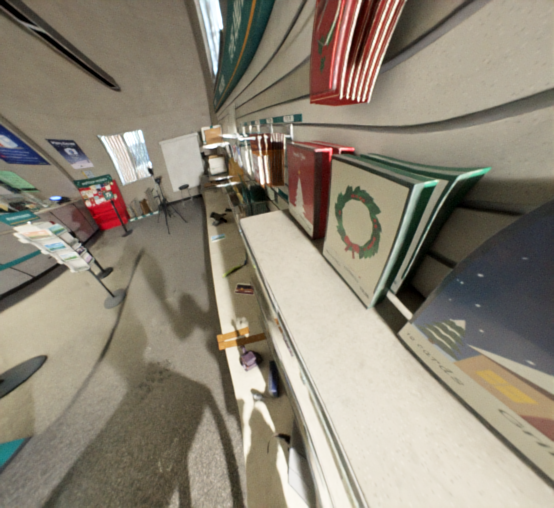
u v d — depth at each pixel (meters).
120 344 1.818
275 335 0.456
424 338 0.164
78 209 4.059
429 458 0.134
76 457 1.244
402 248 0.180
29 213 1.630
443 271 0.204
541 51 0.139
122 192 4.631
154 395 1.402
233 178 1.905
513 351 0.117
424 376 0.166
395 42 0.198
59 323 2.148
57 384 1.595
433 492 0.126
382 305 0.244
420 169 0.170
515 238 0.101
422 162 0.196
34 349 1.919
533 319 0.107
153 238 3.822
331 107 0.320
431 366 0.165
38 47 3.132
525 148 0.142
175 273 2.821
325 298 0.272
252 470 0.580
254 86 0.687
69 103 3.416
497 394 0.133
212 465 1.086
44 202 3.671
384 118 0.224
